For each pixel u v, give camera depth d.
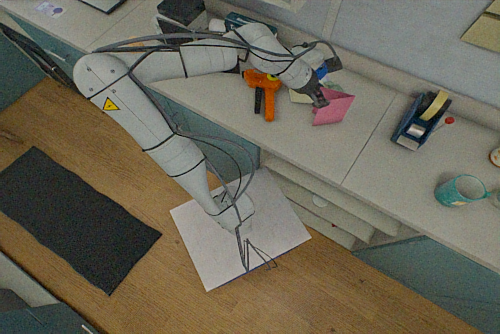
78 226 1.747
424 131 0.846
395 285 1.554
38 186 1.866
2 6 1.272
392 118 0.959
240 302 1.547
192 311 1.537
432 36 0.801
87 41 1.161
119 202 1.807
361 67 1.006
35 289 1.513
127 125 0.522
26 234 1.744
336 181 0.874
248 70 1.021
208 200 0.643
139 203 1.799
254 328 1.494
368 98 0.996
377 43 0.911
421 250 0.937
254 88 1.025
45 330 1.184
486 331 1.314
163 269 1.631
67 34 1.181
